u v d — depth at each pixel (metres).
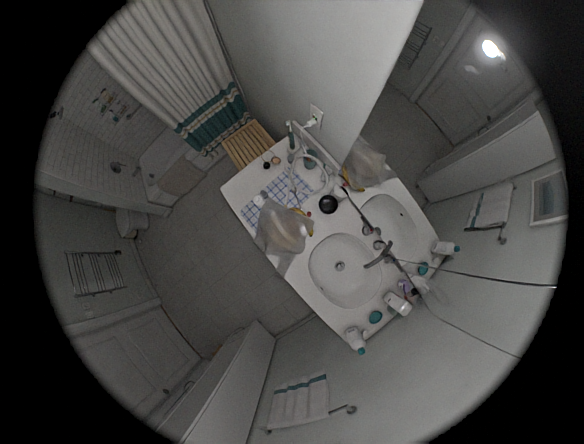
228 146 1.252
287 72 0.507
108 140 0.837
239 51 0.612
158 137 1.437
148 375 0.499
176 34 0.361
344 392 0.411
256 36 0.415
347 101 0.406
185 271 1.599
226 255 1.631
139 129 1.147
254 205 0.833
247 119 1.528
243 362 0.793
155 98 0.619
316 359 0.787
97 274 0.691
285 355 1.014
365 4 0.119
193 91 0.807
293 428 0.253
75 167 0.364
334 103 0.460
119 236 1.395
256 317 1.514
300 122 0.774
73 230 0.547
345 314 0.734
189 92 0.793
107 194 0.740
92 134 0.584
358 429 0.159
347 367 0.579
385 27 0.144
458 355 0.216
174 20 0.266
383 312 0.726
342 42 0.243
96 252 0.820
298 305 1.536
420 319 0.555
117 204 0.902
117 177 0.929
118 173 0.957
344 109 0.445
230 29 0.458
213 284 1.577
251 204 0.835
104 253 0.950
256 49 0.501
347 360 0.634
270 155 0.878
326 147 0.745
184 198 1.743
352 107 0.410
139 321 0.987
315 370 0.681
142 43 0.247
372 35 0.179
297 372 0.733
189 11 0.270
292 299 1.548
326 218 0.818
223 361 0.779
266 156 0.878
